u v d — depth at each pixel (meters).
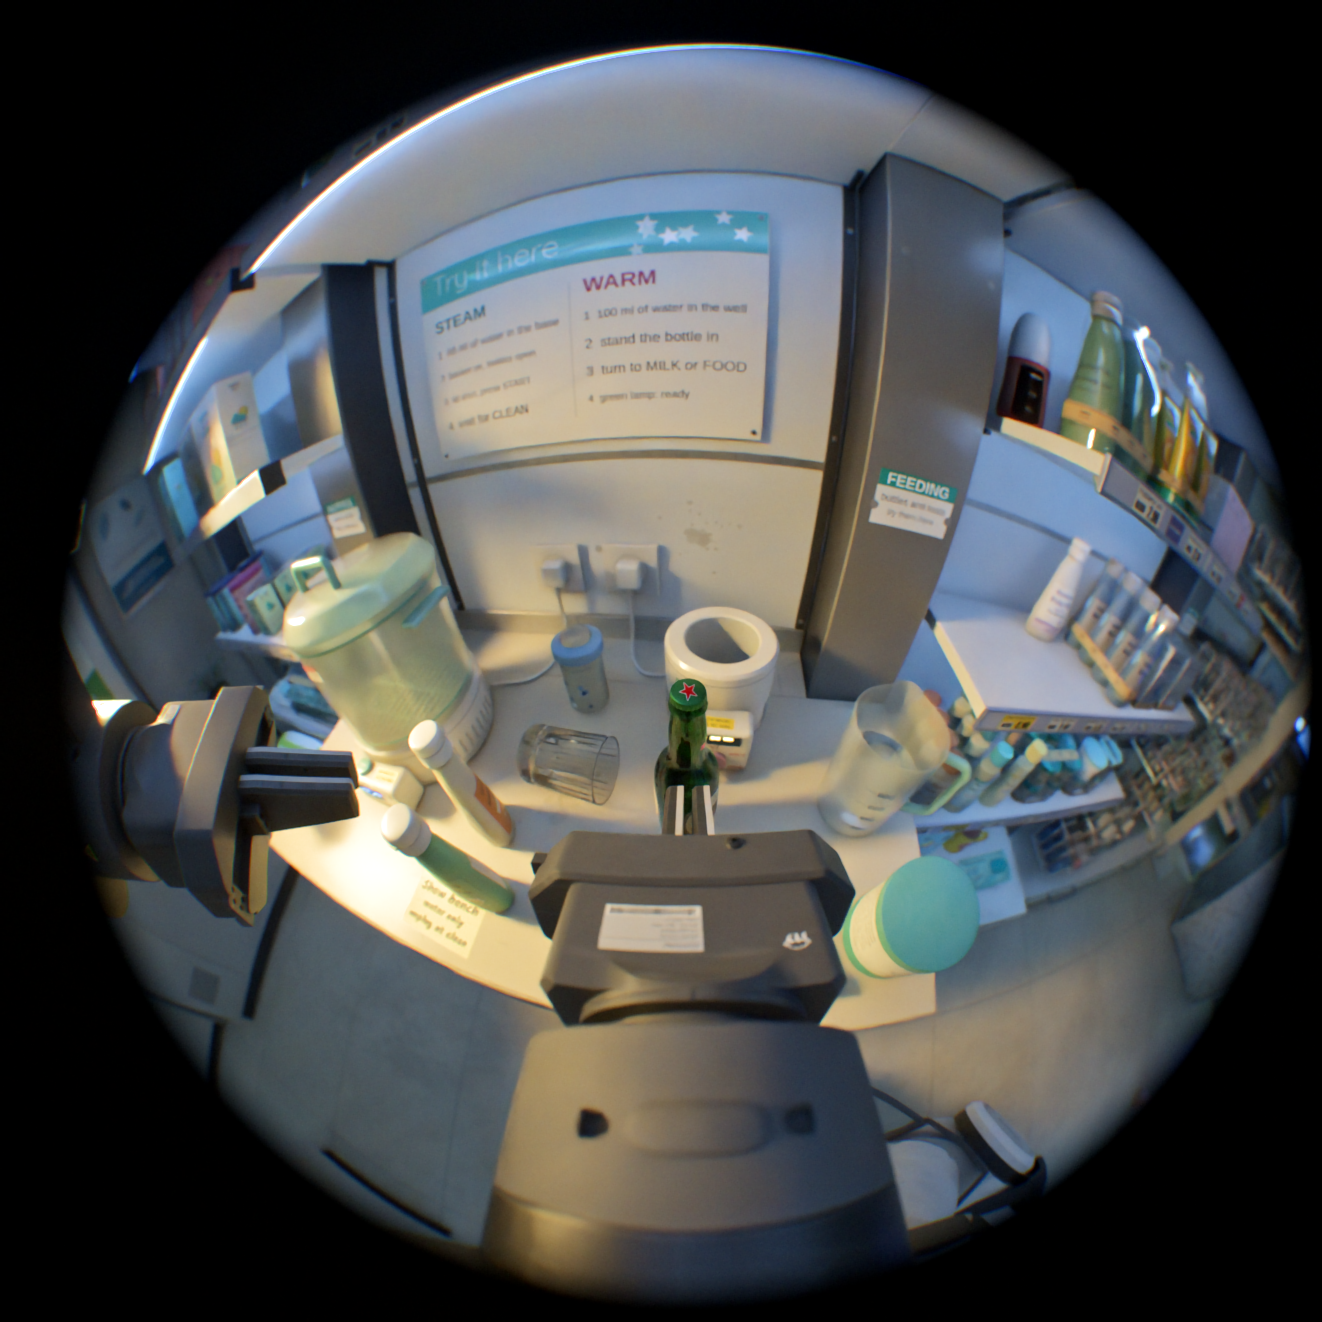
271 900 0.689
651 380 0.353
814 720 0.504
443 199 0.107
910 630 0.435
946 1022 0.665
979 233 0.096
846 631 0.453
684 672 0.397
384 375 0.321
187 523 0.249
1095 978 0.521
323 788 0.105
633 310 0.290
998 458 0.332
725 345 0.315
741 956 0.080
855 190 0.135
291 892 0.832
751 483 0.438
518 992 0.250
